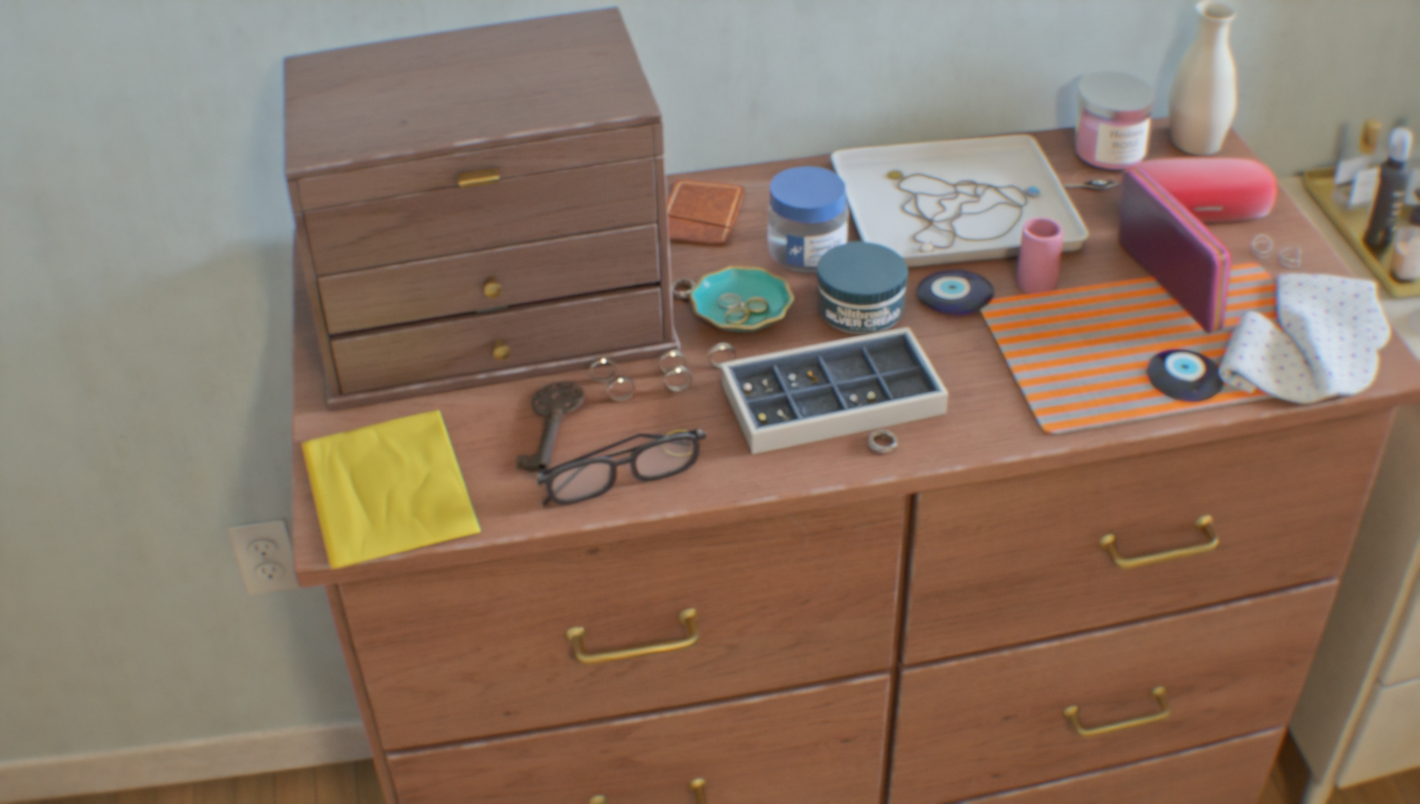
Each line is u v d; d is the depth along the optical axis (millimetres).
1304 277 1462
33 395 1669
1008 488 1354
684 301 1481
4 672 1923
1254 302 1456
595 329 1390
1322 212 1750
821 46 1600
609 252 1343
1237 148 1667
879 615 1425
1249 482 1418
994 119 1697
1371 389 1364
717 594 1365
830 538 1348
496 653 1358
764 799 1570
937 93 1662
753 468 1311
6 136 1470
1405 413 1600
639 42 1558
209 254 1607
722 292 1476
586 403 1376
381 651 1330
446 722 1403
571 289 1358
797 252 1492
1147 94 1600
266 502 1832
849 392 1368
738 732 1492
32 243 1552
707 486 1296
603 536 1273
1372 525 1698
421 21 1495
